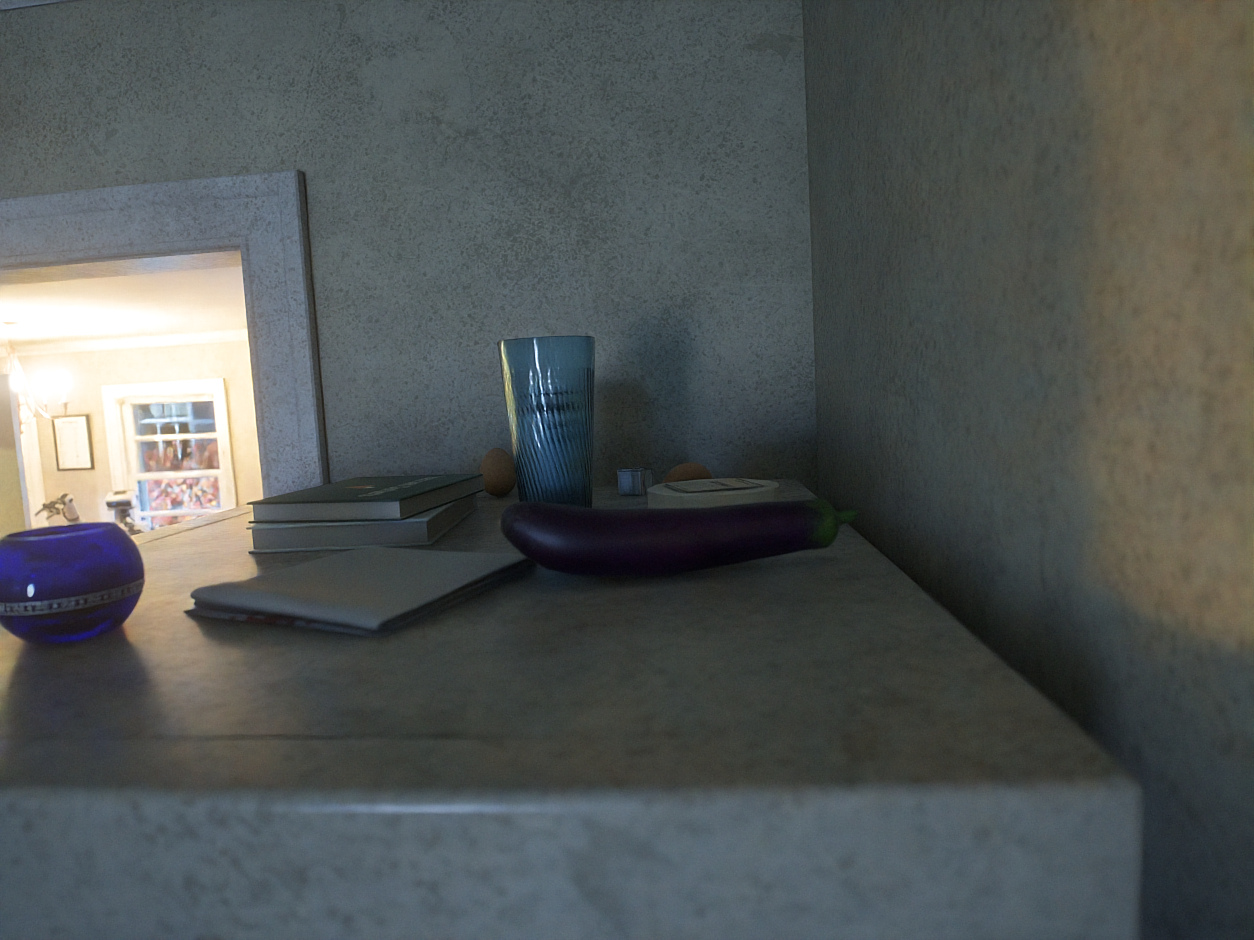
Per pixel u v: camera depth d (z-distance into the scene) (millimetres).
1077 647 346
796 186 1019
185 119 1071
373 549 582
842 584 464
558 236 1049
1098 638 327
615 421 1068
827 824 233
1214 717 252
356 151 1058
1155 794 287
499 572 514
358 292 1077
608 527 487
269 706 319
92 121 1082
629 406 1065
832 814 233
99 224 1081
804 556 543
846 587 457
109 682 356
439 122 1045
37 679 364
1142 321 285
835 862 234
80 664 384
